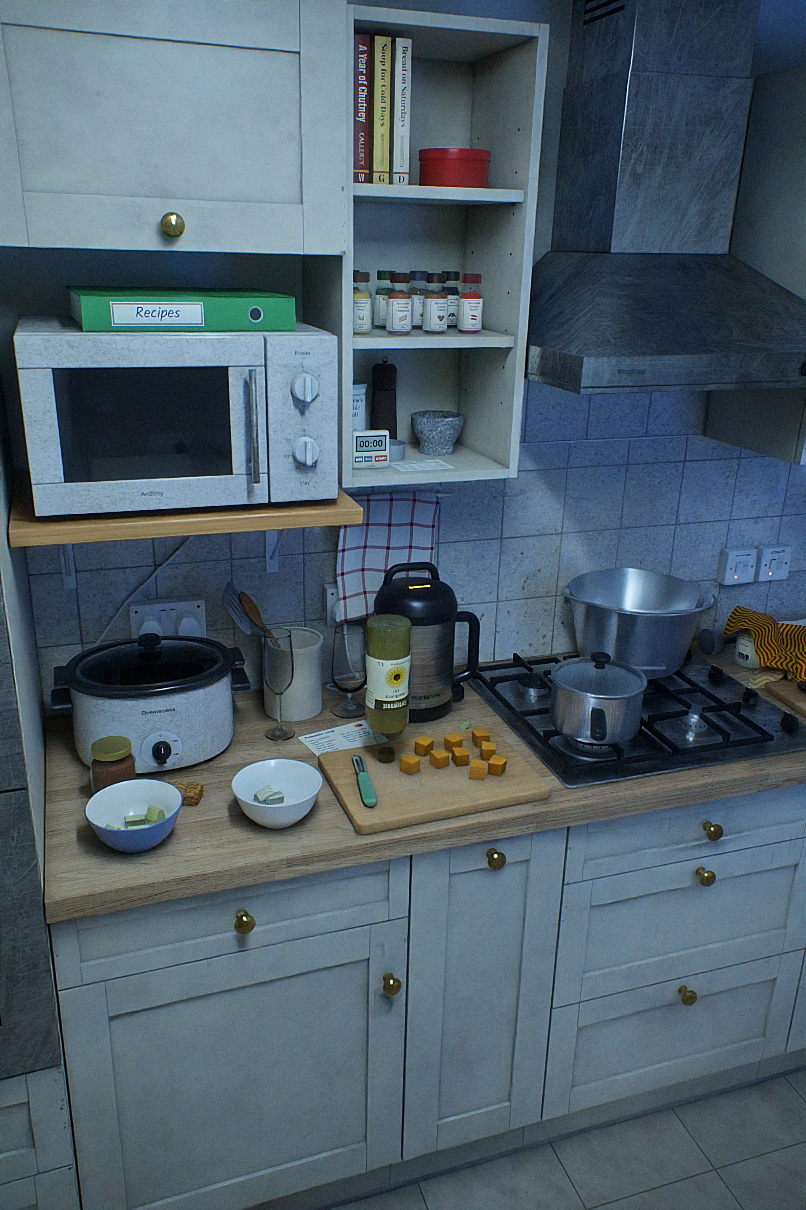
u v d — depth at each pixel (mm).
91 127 1350
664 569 2320
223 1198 1767
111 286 1617
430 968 1739
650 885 1848
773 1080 2284
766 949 2022
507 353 1738
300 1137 1789
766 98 1940
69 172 1360
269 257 1789
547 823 1676
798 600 2491
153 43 1340
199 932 1561
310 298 1766
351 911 1637
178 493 1469
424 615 1869
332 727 1932
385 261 1832
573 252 1854
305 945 1630
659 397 2151
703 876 1847
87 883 1454
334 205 1480
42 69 1310
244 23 1360
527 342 1717
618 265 1718
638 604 2247
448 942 1742
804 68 1841
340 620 2012
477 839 1637
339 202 1481
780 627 2351
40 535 1412
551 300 1770
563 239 1896
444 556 2115
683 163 1730
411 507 1987
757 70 1970
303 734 1902
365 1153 1847
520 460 2093
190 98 1376
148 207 1399
